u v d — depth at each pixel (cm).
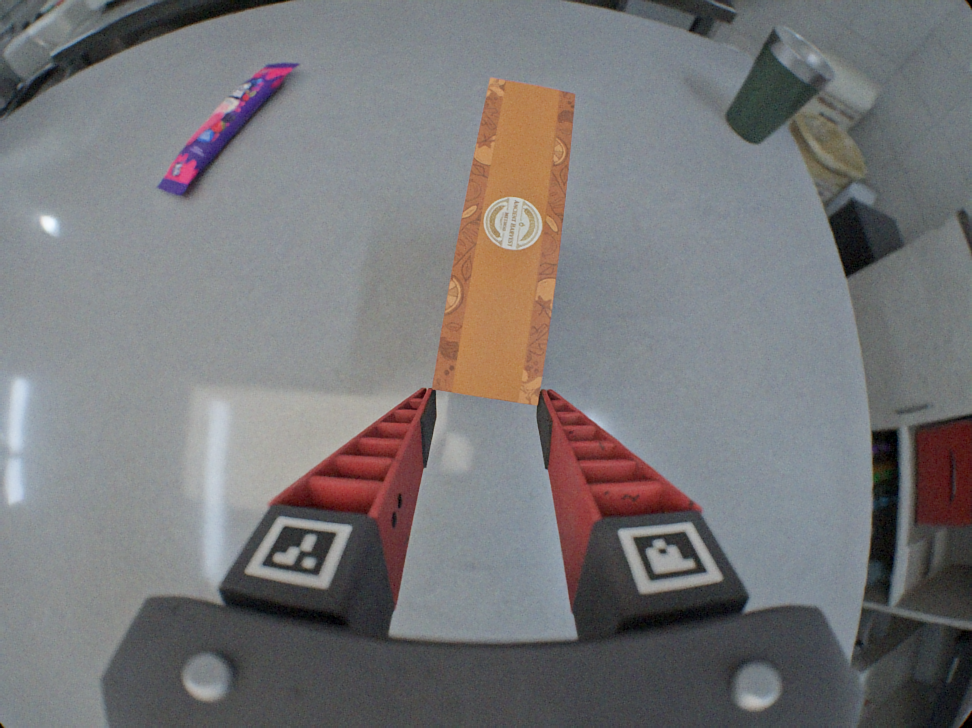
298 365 29.3
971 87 43.2
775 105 32.2
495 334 13.9
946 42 44.5
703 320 32.8
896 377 75.5
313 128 34.7
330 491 8.0
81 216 30.8
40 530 22.5
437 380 13.7
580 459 10.1
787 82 28.5
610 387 30.7
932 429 65.8
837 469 30.7
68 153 32.9
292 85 36.2
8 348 26.2
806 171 40.1
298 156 33.7
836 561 28.4
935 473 61.9
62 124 34.3
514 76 38.2
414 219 32.8
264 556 5.5
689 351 32.0
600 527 6.6
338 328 30.2
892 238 96.2
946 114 61.4
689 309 33.0
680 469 29.6
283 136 34.2
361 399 29.1
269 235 31.6
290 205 32.4
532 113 14.3
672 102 39.7
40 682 16.6
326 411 28.7
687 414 30.7
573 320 31.8
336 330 30.1
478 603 26.3
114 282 29.4
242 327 29.5
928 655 56.0
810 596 27.4
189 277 30.1
